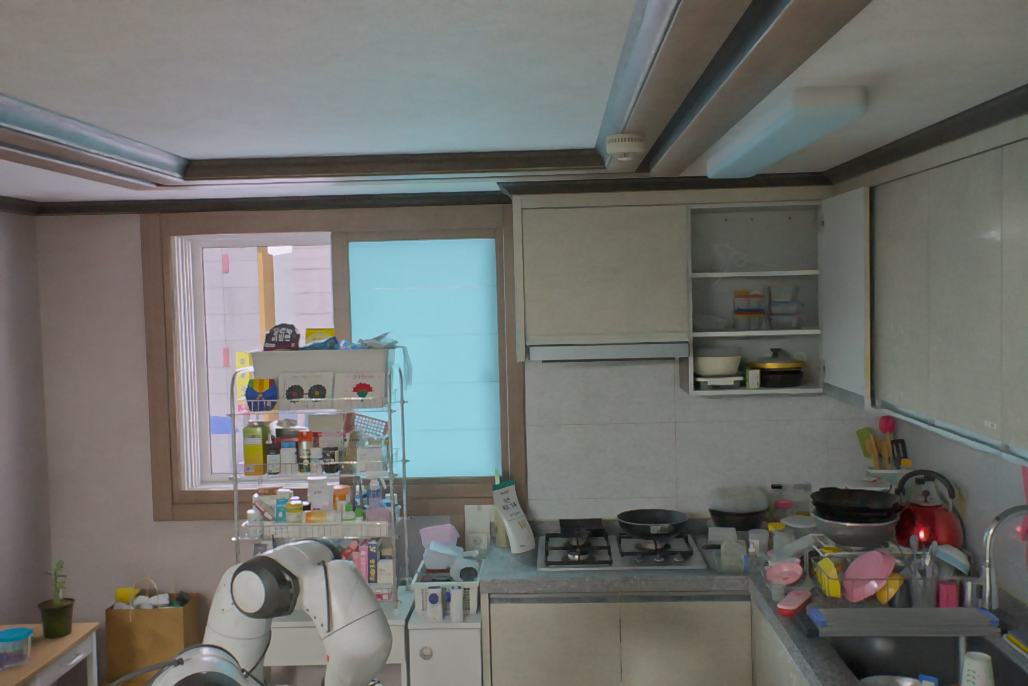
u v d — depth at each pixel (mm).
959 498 3397
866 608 2980
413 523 4127
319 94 2239
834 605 3098
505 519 3869
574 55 1923
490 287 4082
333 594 1681
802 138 2385
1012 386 2284
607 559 3707
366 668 1663
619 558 3717
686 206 3704
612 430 4070
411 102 2358
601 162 3248
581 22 1686
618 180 3662
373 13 1601
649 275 3721
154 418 4121
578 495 4089
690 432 4059
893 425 3923
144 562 4175
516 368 4058
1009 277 2286
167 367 4112
